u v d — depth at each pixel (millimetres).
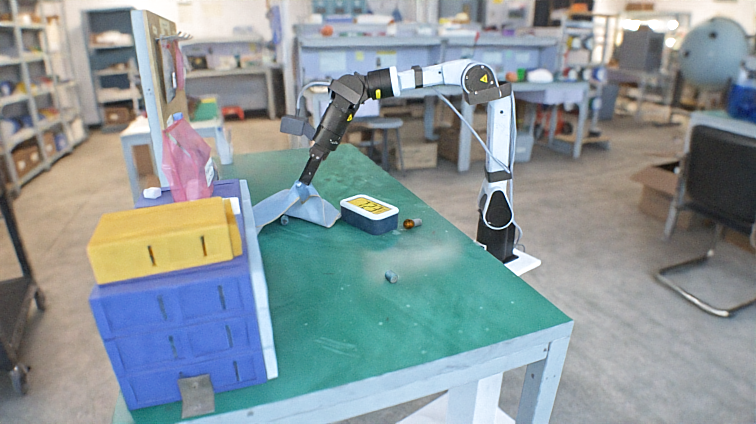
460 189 3380
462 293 665
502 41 3952
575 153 4135
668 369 1472
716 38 4818
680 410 1289
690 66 5196
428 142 4106
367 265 751
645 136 5233
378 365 520
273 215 867
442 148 4253
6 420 1241
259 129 5812
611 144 4798
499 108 812
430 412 1339
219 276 428
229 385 477
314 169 888
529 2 7848
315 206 902
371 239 849
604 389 1408
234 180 726
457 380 555
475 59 4207
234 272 436
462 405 1099
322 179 1222
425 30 3854
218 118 2452
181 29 6125
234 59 6488
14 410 1288
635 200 3106
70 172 4047
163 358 439
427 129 4310
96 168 4153
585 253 2345
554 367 620
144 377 437
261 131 5679
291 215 960
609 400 1360
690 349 1563
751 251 2266
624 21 8745
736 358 1486
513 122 817
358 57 3816
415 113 6891
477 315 611
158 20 942
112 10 5681
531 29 6898
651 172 2728
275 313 622
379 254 789
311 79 3387
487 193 887
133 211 479
